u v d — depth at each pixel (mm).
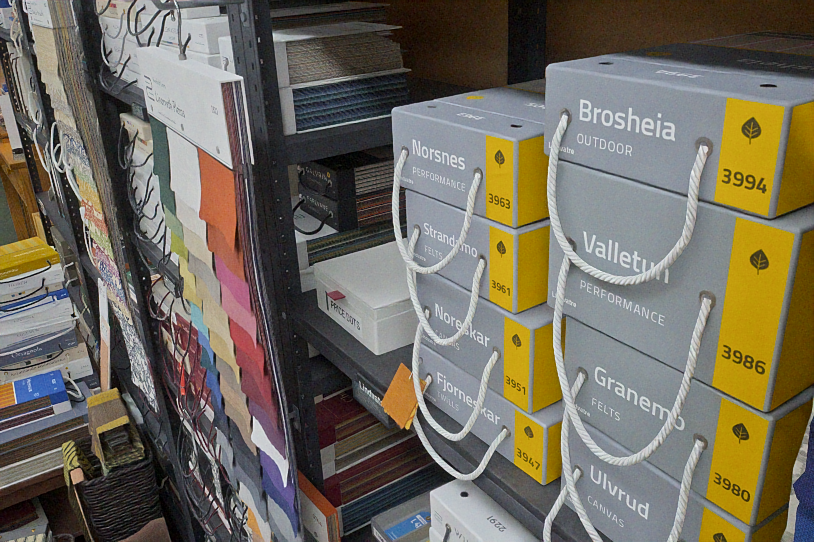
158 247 1632
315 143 981
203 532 2197
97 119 1746
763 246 406
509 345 631
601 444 565
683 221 446
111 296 1862
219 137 725
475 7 1330
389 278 912
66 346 2378
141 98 1341
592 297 529
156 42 1237
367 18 1199
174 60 824
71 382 2328
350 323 908
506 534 771
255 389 903
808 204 415
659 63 493
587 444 539
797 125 380
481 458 689
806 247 395
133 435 2203
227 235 768
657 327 485
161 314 1793
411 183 690
